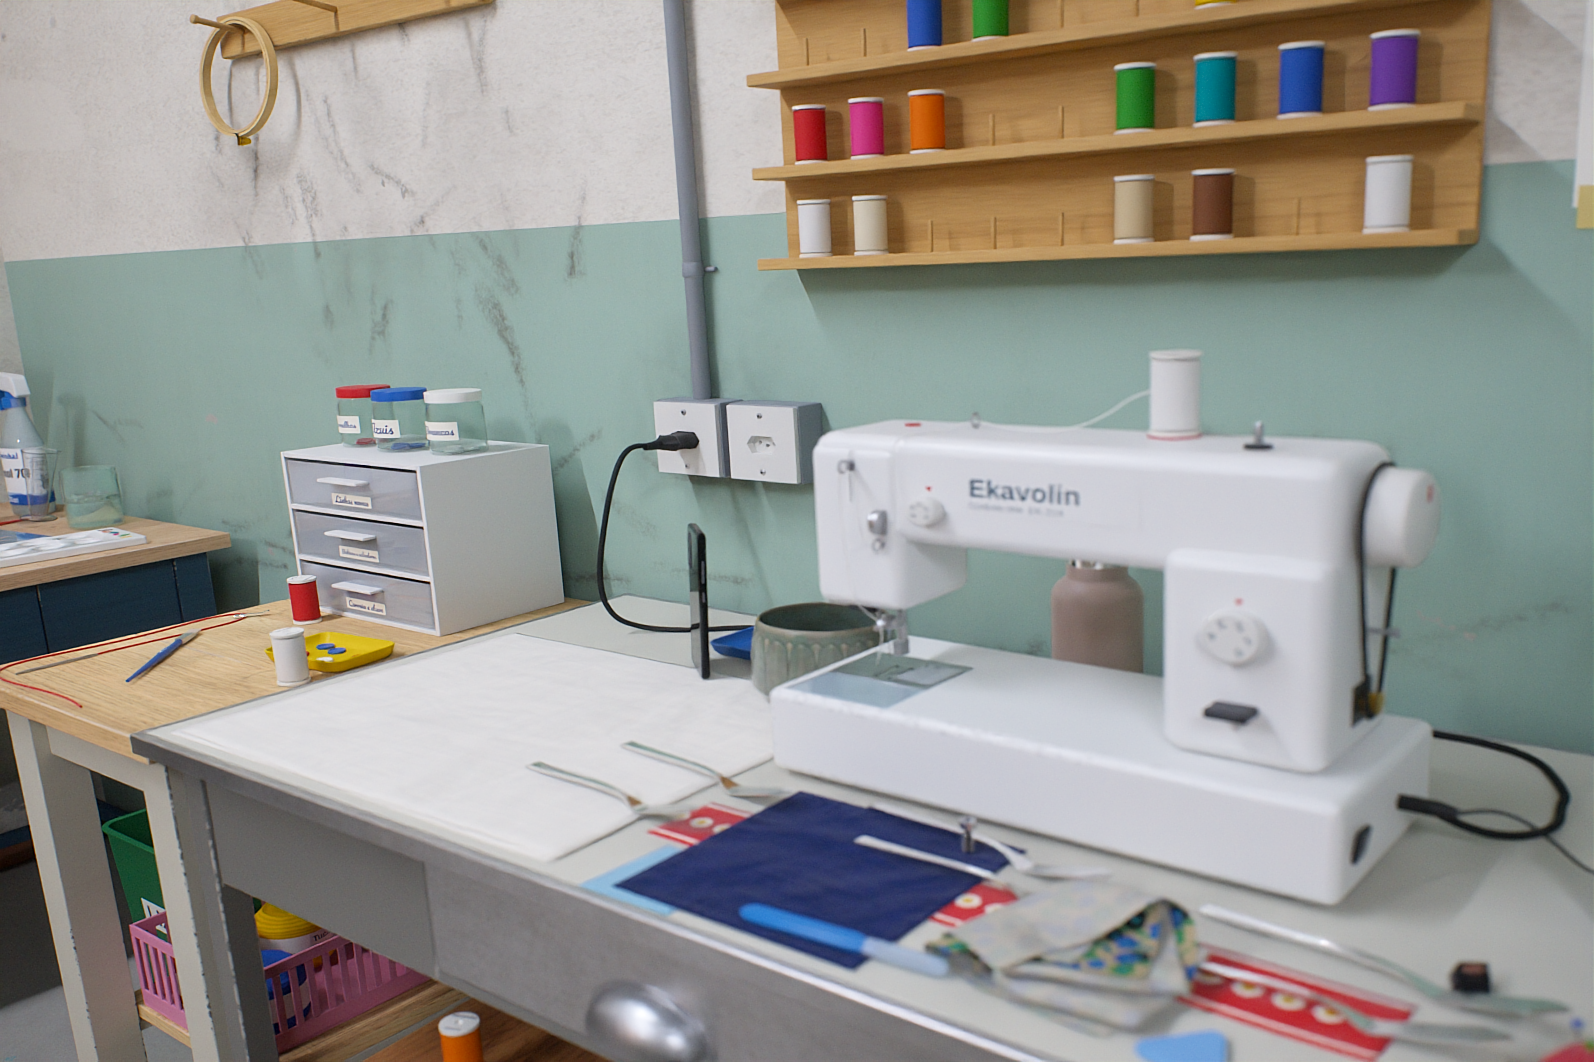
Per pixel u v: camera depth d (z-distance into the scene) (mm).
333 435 1870
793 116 1239
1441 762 963
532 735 1081
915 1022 666
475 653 1319
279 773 1028
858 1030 730
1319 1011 658
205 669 1374
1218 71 1001
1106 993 664
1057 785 834
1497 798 898
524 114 1509
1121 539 816
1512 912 747
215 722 1145
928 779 894
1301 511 747
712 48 1332
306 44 1716
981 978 689
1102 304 1143
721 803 936
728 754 1022
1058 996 659
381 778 1003
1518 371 965
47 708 1274
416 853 906
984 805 871
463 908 935
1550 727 1004
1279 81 1010
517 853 870
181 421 2108
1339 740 778
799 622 1188
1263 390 1077
